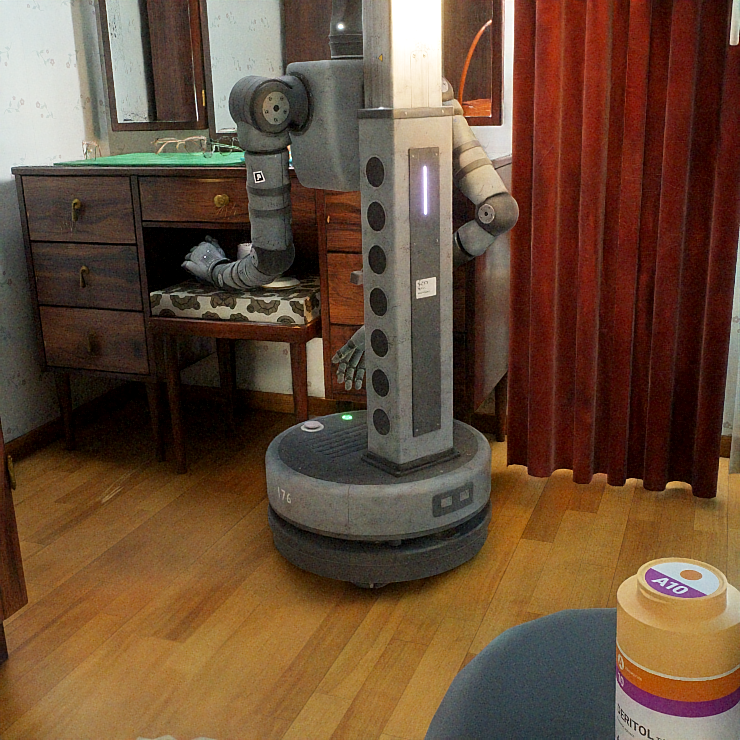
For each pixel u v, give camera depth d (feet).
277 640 5.159
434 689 4.700
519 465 7.441
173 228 7.458
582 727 2.267
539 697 2.393
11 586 4.800
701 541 6.129
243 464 7.622
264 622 5.338
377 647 5.068
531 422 6.958
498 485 7.080
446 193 5.276
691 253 6.406
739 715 1.952
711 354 6.317
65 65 8.084
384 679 4.791
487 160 5.696
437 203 5.241
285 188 5.343
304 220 6.558
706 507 6.615
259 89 5.011
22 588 4.880
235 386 8.782
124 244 7.208
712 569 1.983
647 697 1.928
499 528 6.391
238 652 5.059
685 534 6.230
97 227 7.195
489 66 6.963
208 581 5.806
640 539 6.180
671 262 6.262
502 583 5.683
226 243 8.276
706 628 1.856
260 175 5.254
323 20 7.481
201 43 7.958
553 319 6.706
